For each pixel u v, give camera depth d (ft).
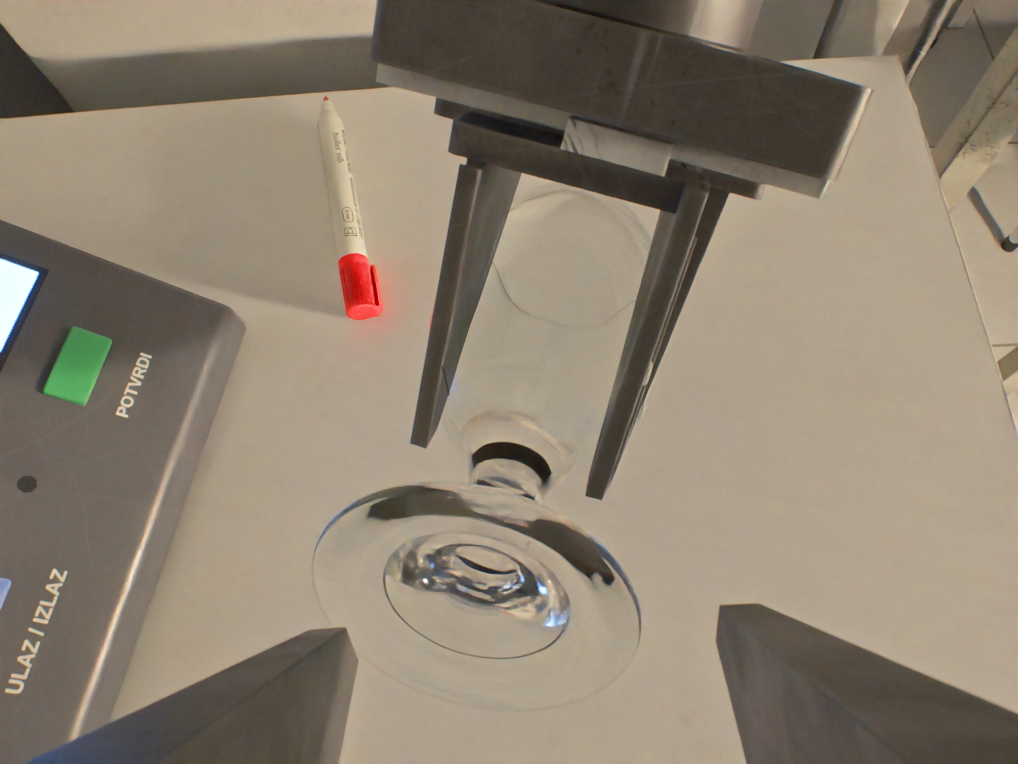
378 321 1.142
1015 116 1.794
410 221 1.212
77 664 0.881
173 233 1.233
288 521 1.026
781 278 1.128
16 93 1.796
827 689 0.236
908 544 0.962
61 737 0.855
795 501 0.993
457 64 0.478
